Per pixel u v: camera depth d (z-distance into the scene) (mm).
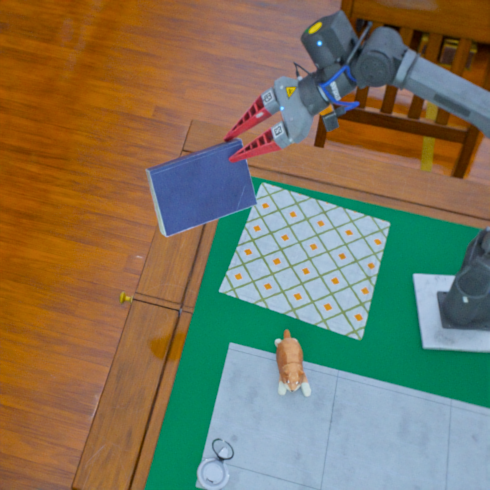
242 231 1718
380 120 2186
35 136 2929
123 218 2732
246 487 1407
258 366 1539
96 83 3091
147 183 2821
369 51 1278
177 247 1690
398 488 1413
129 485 1408
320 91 1369
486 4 1937
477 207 1772
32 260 2626
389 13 2004
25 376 2394
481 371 1547
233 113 3022
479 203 1779
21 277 2588
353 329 1590
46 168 2846
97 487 1400
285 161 1832
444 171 2890
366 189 1792
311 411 1490
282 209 1753
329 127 1447
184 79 3116
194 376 1524
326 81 1313
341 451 1448
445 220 1750
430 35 2019
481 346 1567
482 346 1567
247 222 1731
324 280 1653
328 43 1312
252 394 1506
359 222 1739
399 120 2173
